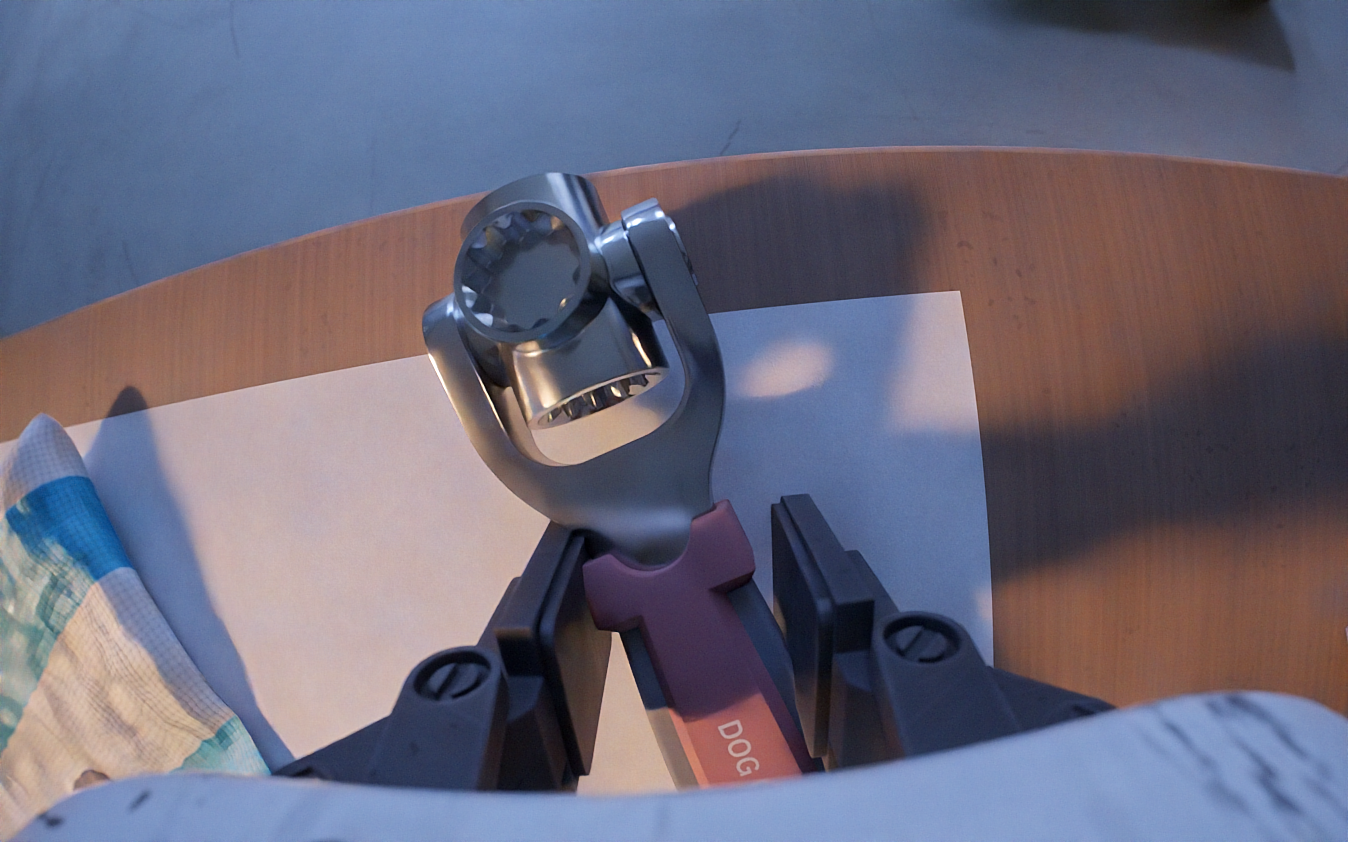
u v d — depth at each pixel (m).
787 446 0.113
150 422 0.124
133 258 0.793
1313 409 0.106
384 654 0.117
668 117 0.735
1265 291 0.108
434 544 0.117
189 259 0.782
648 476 0.089
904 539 0.111
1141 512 0.108
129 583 0.111
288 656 0.119
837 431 0.113
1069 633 0.109
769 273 0.115
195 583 0.121
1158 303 0.110
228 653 0.120
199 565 0.121
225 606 0.120
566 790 0.069
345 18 0.780
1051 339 0.111
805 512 0.091
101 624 0.105
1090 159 0.112
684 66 0.737
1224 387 0.108
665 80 0.738
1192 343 0.109
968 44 0.714
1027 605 0.110
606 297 0.084
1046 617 0.109
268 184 0.775
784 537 0.088
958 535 0.111
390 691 0.117
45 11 0.871
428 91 0.761
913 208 0.114
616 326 0.084
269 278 0.123
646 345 0.087
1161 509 0.108
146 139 0.805
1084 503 0.109
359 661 0.117
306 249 0.122
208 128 0.792
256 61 0.790
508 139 0.748
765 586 0.113
